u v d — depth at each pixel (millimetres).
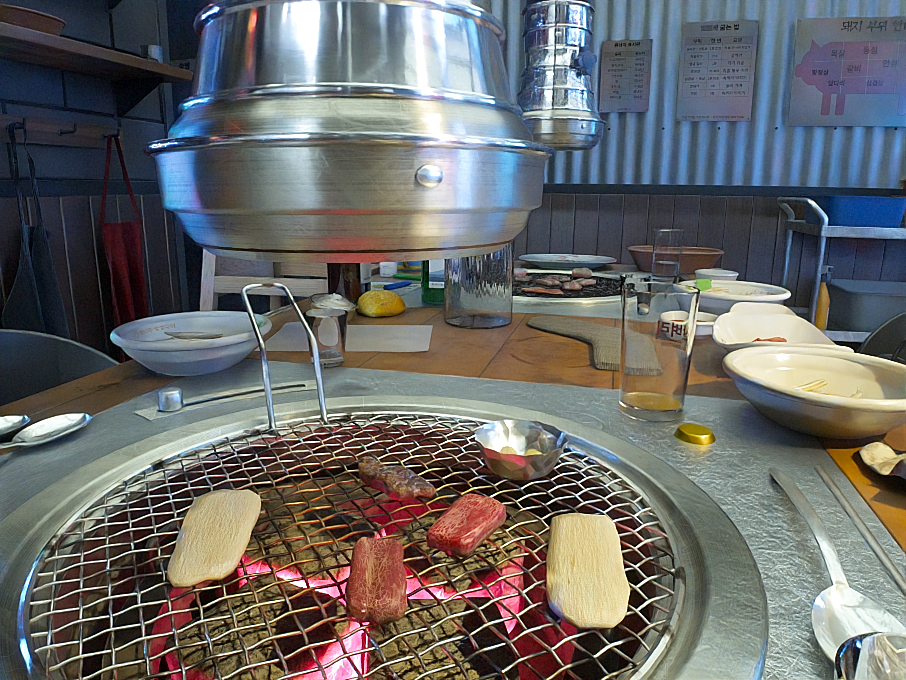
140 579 415
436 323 891
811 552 323
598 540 316
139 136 1977
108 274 1896
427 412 528
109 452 447
